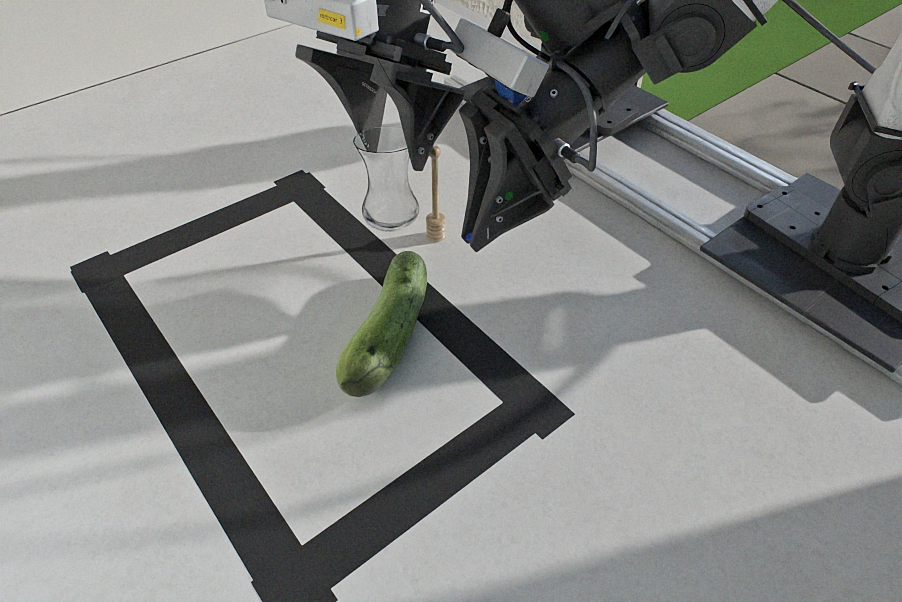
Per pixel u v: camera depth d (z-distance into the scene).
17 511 0.479
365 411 0.540
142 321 0.607
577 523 0.475
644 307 0.622
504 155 0.504
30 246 0.678
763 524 0.475
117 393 0.551
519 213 0.575
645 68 0.497
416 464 0.507
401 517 0.477
